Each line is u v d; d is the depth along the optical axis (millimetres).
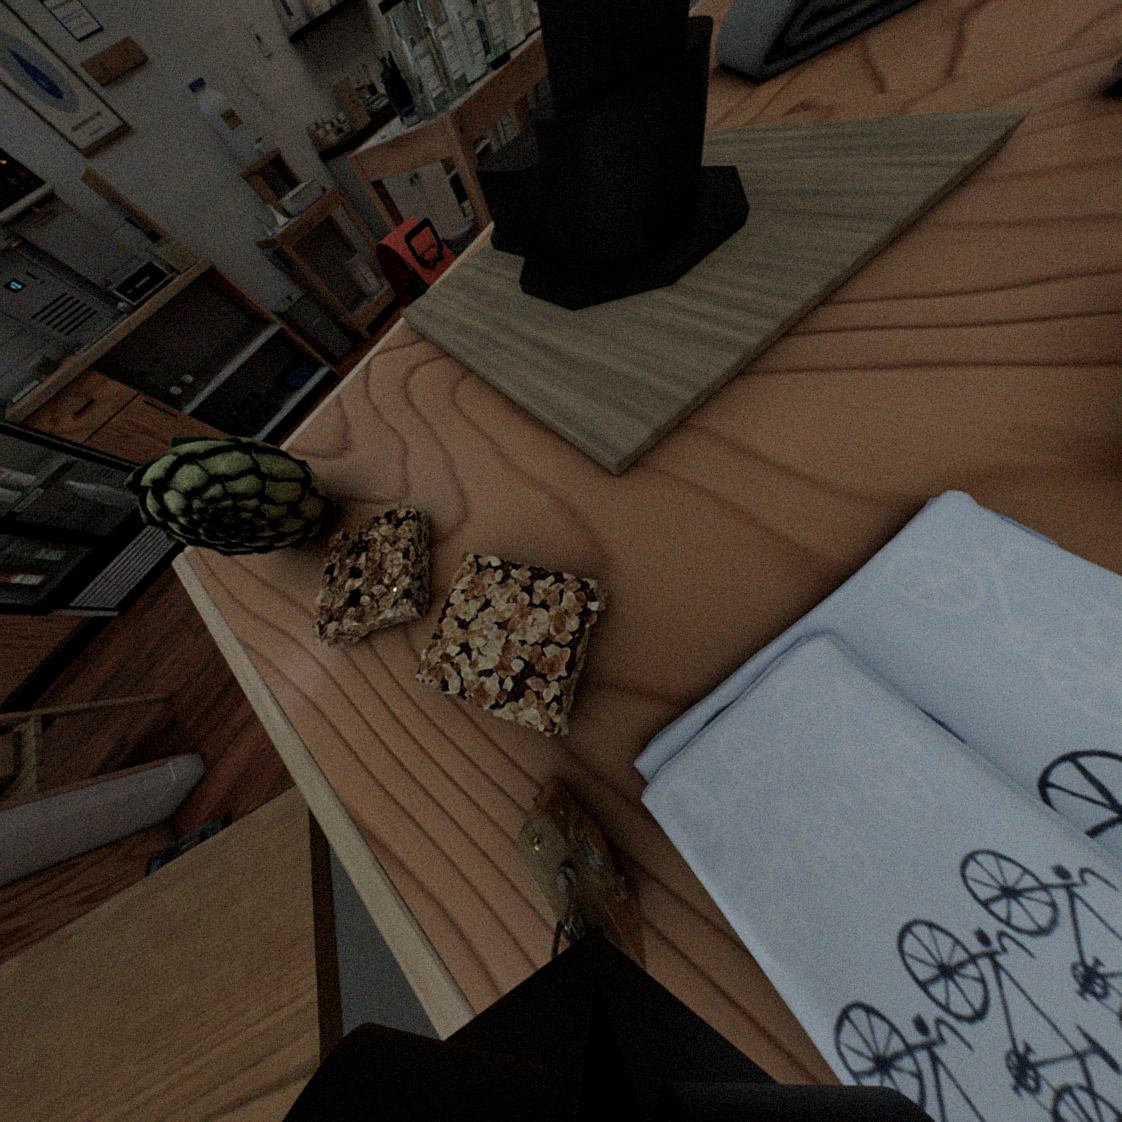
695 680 119
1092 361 124
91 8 1485
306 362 2443
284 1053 263
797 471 141
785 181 213
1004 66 217
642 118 158
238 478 161
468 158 1253
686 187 194
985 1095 62
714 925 92
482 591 141
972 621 94
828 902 78
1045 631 89
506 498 188
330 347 2620
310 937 293
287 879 321
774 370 168
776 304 168
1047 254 149
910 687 95
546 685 115
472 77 1260
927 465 126
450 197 2746
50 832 994
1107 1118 59
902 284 166
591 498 169
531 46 1275
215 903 333
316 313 2446
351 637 170
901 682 96
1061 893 70
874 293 169
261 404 2452
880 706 89
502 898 109
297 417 2487
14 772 1093
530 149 246
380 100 2172
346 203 2227
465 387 252
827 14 296
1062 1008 65
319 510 207
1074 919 68
